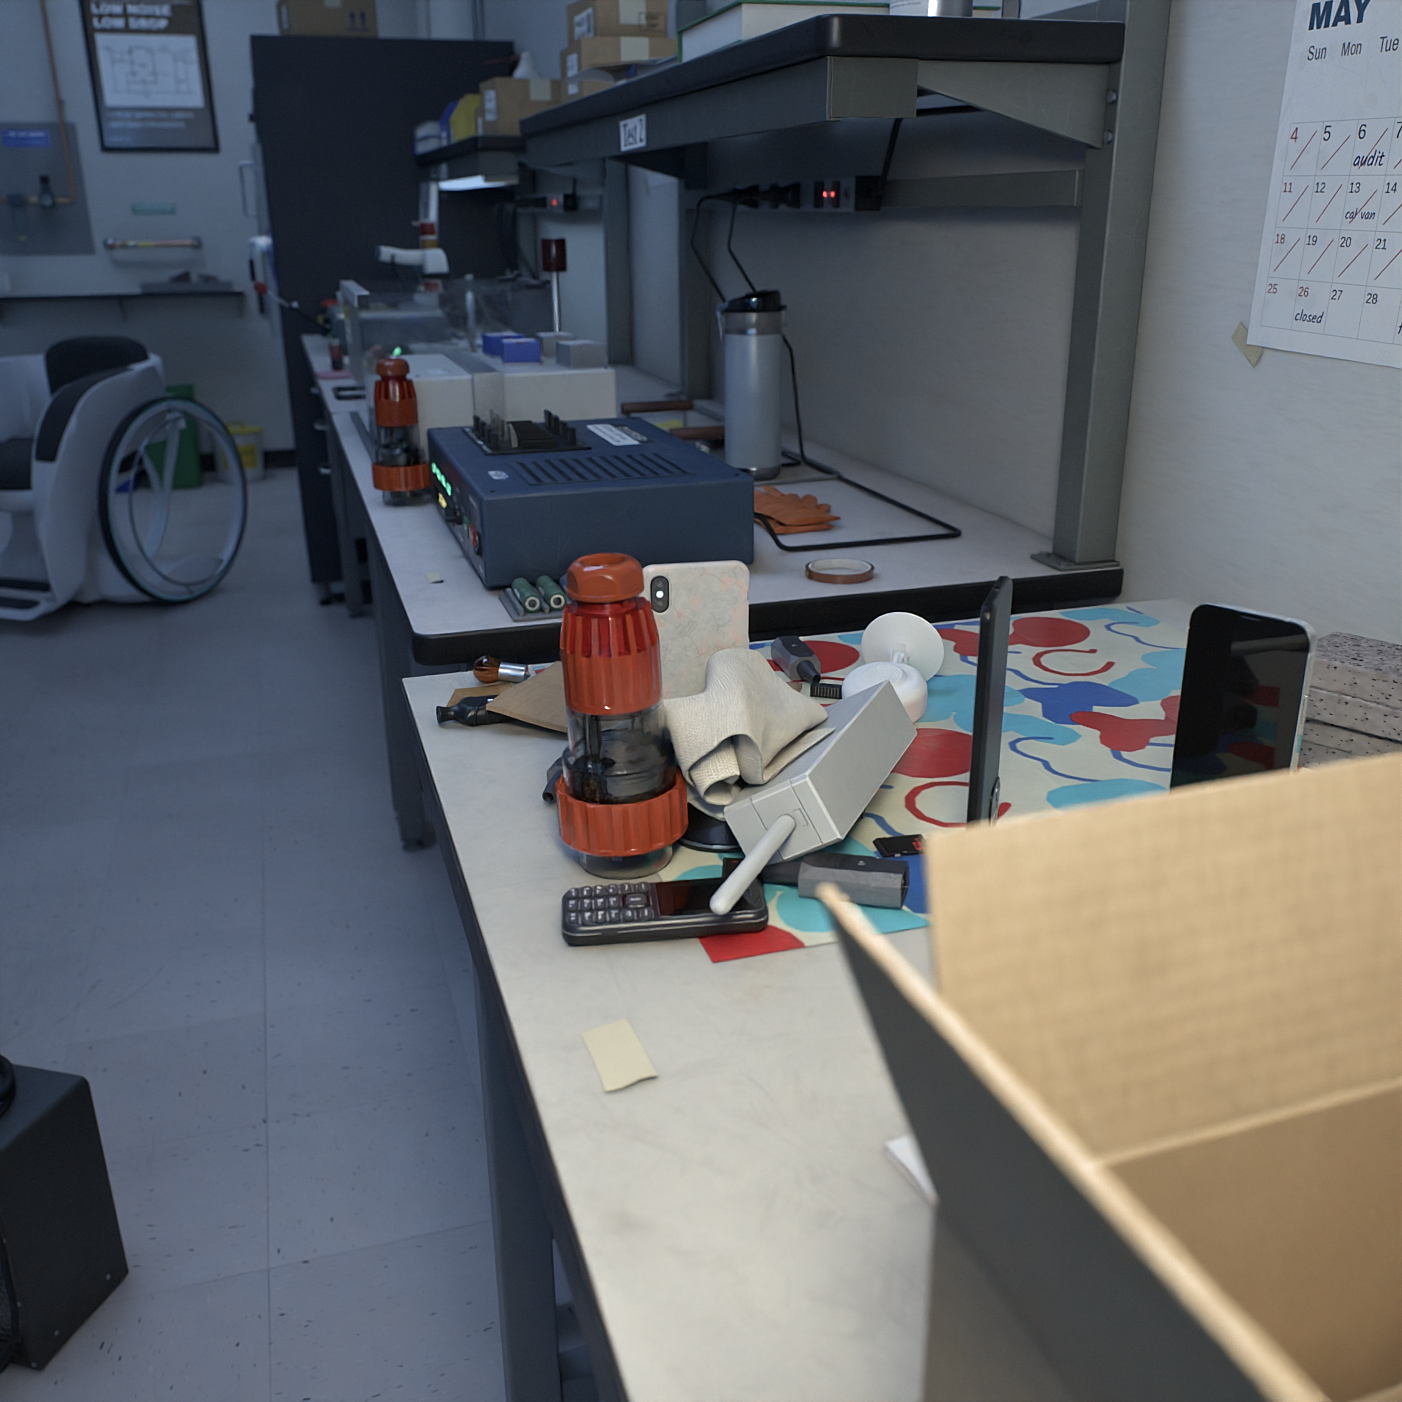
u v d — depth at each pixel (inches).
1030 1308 11.26
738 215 97.11
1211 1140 14.18
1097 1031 13.68
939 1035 9.78
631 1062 23.94
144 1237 69.44
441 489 64.06
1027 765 36.36
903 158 71.69
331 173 161.73
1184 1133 14.12
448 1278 66.58
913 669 39.60
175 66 247.62
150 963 94.81
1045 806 33.88
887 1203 20.53
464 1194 72.26
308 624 172.23
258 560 204.07
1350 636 36.46
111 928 99.50
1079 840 13.45
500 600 52.19
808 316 86.67
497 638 49.03
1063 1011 13.54
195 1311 64.73
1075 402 54.71
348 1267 67.34
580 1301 19.61
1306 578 46.53
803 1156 21.56
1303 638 28.72
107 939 98.00
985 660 28.32
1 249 248.99
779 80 50.92
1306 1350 16.00
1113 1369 9.52
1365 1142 15.06
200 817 117.61
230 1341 62.99
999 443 65.40
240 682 151.25
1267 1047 14.39
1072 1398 11.14
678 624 34.87
